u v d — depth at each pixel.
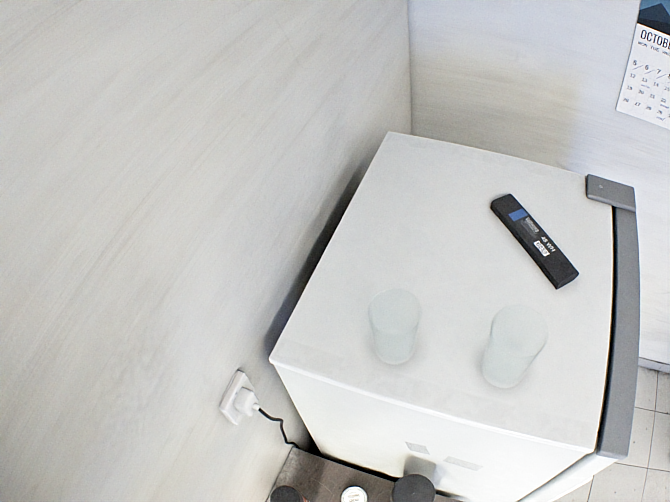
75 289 0.388
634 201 0.781
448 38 1.173
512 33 1.074
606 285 0.690
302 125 0.753
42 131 0.308
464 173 0.888
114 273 0.436
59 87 0.310
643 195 1.251
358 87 0.947
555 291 0.698
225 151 0.571
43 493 0.364
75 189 0.362
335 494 1.018
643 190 1.238
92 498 0.443
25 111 0.285
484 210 0.822
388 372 0.654
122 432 0.489
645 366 1.878
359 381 0.650
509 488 0.807
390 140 0.974
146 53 0.392
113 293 0.440
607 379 0.605
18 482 0.330
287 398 0.999
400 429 0.723
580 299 0.682
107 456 0.466
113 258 0.430
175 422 0.598
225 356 0.697
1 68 0.249
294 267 0.868
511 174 0.874
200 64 0.474
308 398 0.773
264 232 0.725
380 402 0.656
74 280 0.384
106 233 0.413
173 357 0.567
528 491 0.786
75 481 0.414
